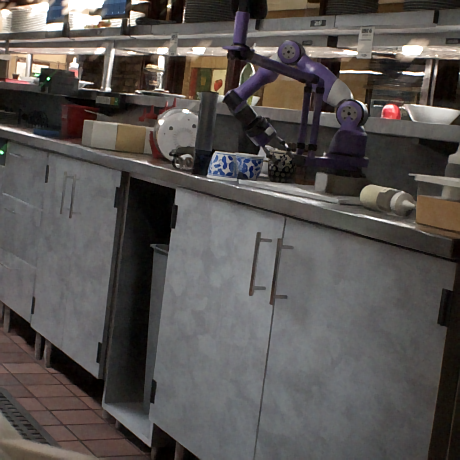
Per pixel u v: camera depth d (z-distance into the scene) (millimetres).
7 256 4530
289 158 2995
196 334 2891
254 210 2646
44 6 7123
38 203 4193
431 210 2126
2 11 8056
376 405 2151
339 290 2293
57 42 6408
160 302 3360
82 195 3753
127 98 4673
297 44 2716
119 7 4995
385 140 3460
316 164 2592
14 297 4405
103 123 3782
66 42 6259
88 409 3693
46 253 4069
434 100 6079
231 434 2683
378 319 2162
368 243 2208
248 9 2431
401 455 2070
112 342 3494
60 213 3823
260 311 2590
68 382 4008
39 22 7000
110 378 3511
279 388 2489
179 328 2988
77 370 4202
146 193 3468
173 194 3515
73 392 3879
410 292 2075
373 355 2170
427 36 3241
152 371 3403
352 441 2217
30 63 7936
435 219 2117
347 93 2687
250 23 3982
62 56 18315
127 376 3540
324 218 2317
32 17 6965
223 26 4180
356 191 2663
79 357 3683
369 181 2688
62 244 3911
